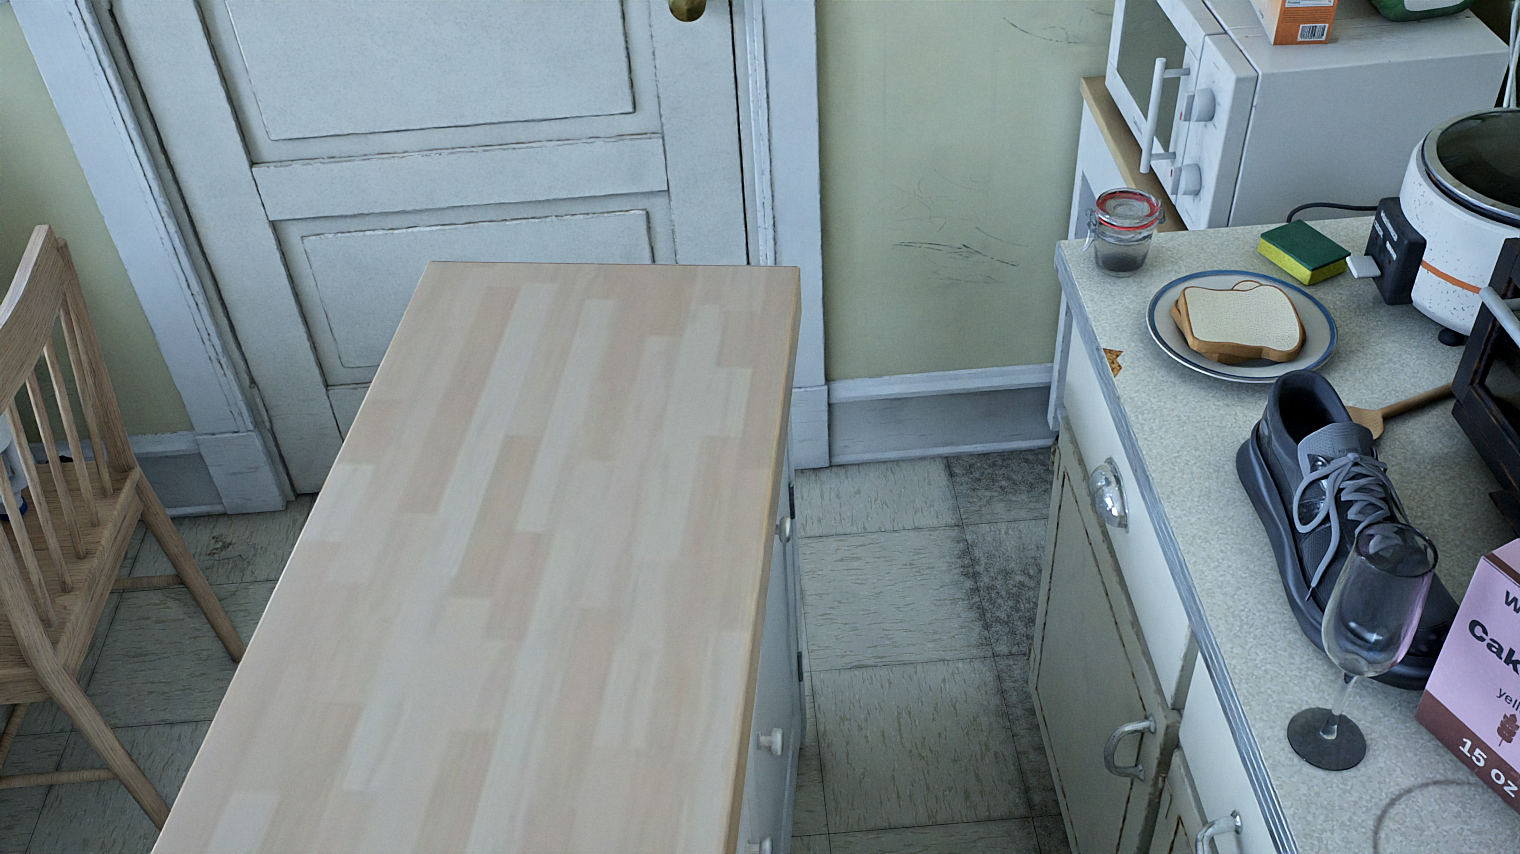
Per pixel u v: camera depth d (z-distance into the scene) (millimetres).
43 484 2064
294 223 2284
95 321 2367
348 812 1082
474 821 1070
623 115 2191
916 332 2492
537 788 1090
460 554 1283
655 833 1055
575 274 1606
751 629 1199
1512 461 1220
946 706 2237
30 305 1712
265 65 2092
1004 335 2509
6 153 2149
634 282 1589
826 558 2490
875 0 2071
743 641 1189
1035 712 2220
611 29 2088
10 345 1658
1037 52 2143
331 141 2190
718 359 1477
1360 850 1009
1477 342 1259
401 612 1233
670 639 1195
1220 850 1251
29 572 1776
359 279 2358
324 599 1250
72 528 1905
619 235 2331
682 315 1537
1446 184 1355
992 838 2056
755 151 2205
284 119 2153
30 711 2324
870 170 2264
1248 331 1410
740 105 2172
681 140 2212
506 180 2241
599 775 1096
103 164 2150
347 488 1357
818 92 2165
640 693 1154
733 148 2227
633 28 2096
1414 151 1429
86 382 1911
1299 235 1541
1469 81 1642
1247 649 1150
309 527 1319
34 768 2237
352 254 2324
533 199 2267
